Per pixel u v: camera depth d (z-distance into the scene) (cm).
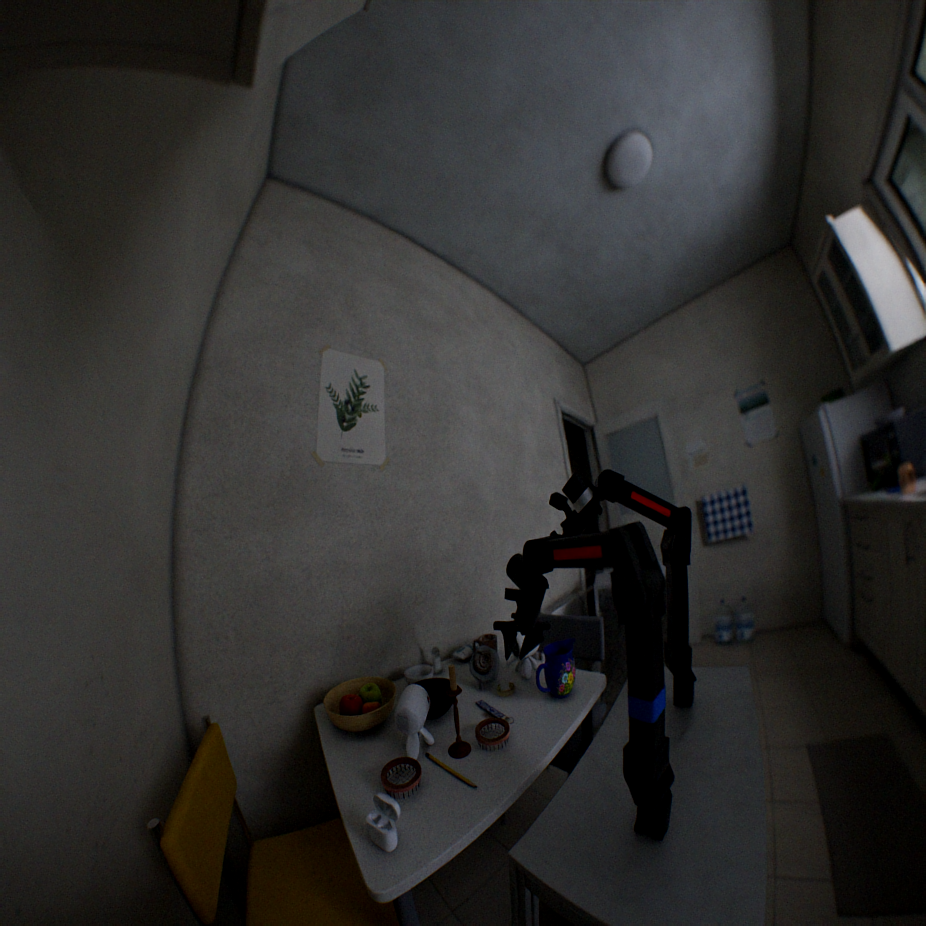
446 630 107.5
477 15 48.3
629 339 250.2
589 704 56.4
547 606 156.2
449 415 135.3
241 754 48.6
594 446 272.7
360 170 101.5
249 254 79.6
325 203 108.9
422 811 33.3
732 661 121.0
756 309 137.7
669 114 68.8
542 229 145.4
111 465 24.5
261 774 50.2
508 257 165.3
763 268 125.6
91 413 18.3
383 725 59.7
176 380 49.8
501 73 69.1
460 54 61.9
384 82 68.1
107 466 23.3
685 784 26.1
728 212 104.2
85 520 17.3
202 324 61.9
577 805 32.5
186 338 52.0
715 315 171.6
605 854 21.8
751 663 106.5
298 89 59.5
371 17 44.3
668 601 54.3
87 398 17.0
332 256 107.0
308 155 86.6
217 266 63.4
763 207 87.8
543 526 169.8
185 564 52.8
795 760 35.2
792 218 80.7
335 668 76.0
